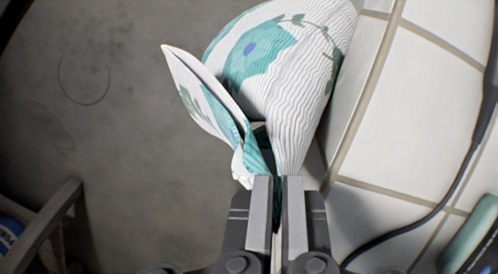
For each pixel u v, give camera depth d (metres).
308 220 0.100
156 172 1.203
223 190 1.212
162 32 1.002
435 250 0.222
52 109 1.133
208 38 1.002
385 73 0.174
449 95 0.175
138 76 1.064
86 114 1.131
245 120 0.135
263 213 0.098
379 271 0.074
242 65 0.230
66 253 1.438
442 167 0.194
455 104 0.177
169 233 1.314
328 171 0.206
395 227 0.215
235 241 0.094
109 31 1.008
